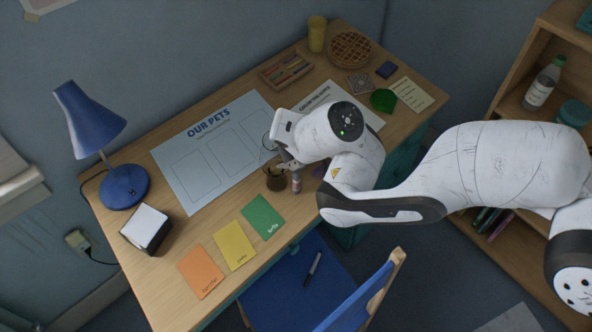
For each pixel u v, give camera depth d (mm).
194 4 1071
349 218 632
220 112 1240
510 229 1731
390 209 558
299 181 1018
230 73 1333
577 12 1055
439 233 1793
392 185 1543
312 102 1263
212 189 1068
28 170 977
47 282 1284
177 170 1105
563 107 1185
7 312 1153
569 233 400
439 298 1617
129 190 1040
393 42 1918
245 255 955
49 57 879
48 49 867
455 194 500
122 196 1031
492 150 454
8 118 892
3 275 1139
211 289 905
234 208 1035
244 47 1309
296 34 1468
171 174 1097
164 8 1013
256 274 1013
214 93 1294
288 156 789
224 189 1068
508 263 1637
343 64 1353
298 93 1296
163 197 1054
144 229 942
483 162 460
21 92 879
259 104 1262
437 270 1688
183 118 1227
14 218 1055
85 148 780
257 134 1186
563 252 393
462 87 1709
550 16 1043
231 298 983
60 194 1118
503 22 1418
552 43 1291
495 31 1459
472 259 1719
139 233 936
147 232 937
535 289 1572
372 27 1851
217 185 1076
